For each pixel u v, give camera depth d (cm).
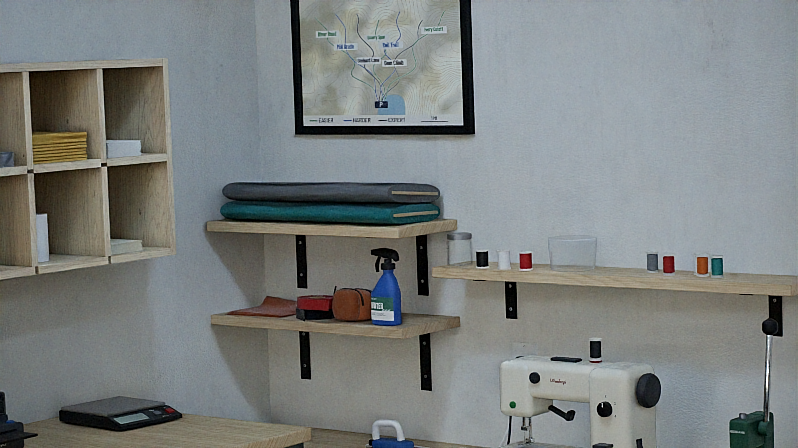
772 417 439.5
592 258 486.5
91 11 498.1
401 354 524.4
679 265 472.2
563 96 487.4
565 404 495.0
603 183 482.8
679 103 468.4
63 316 493.6
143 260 514.3
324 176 534.7
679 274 463.5
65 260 462.9
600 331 487.0
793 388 457.2
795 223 453.3
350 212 501.2
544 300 496.0
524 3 491.8
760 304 460.4
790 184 453.2
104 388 504.9
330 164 533.1
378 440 506.3
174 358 523.9
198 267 529.9
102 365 504.2
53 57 488.8
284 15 538.1
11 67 444.6
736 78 459.0
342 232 501.4
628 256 480.4
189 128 525.9
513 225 499.5
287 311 526.5
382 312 498.5
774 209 456.1
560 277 473.3
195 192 528.3
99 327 503.0
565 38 485.6
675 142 470.0
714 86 462.5
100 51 500.8
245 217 523.2
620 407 442.3
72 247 474.5
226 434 462.4
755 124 457.1
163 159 481.9
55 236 477.6
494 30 497.8
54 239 477.9
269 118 544.5
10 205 453.4
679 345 474.1
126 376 510.7
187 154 525.6
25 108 448.0
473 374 511.0
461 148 507.0
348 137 528.6
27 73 448.2
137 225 490.8
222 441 454.3
